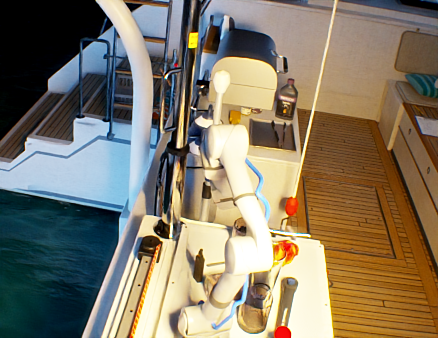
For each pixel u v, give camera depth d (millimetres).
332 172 3899
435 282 2949
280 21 4465
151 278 1543
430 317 2701
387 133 4376
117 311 1458
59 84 5838
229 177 998
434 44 4356
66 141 4317
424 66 4455
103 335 1379
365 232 3299
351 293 2807
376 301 2771
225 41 2832
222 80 1591
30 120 5224
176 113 1565
